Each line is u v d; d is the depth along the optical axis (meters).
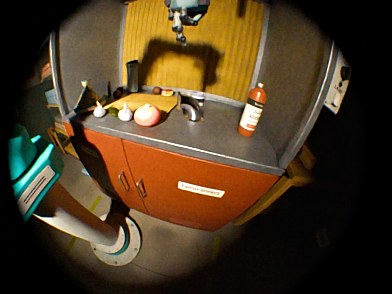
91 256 0.426
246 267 0.539
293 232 0.727
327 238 0.347
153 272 0.492
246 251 0.665
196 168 0.346
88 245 0.488
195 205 0.497
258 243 0.713
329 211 0.574
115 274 0.390
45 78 0.409
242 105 0.707
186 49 0.573
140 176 0.450
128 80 0.634
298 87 0.225
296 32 0.152
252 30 0.385
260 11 0.276
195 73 0.669
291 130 0.268
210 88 0.706
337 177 0.381
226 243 0.743
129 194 0.622
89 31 0.277
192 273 0.524
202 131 0.382
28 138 0.105
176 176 0.390
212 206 0.474
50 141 1.071
